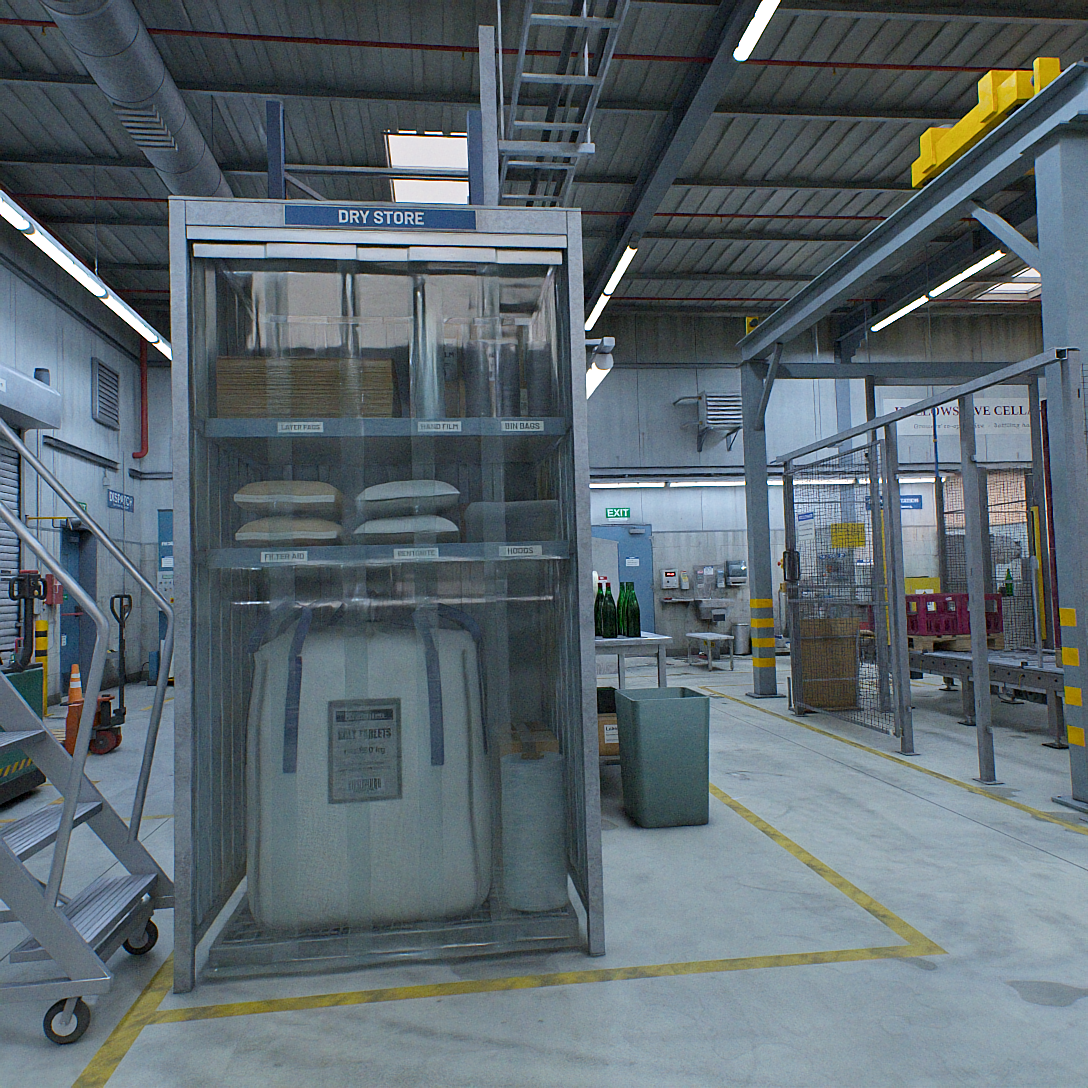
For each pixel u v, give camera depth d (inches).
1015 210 400.16
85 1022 92.85
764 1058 85.15
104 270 444.37
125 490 488.15
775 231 432.35
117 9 185.47
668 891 130.98
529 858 117.34
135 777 227.73
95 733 263.32
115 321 480.46
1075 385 165.89
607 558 454.12
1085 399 173.37
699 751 165.96
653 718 164.95
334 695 114.90
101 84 206.59
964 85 311.16
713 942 112.24
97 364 446.04
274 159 168.53
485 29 176.35
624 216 393.99
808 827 162.62
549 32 273.08
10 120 316.17
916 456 573.78
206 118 316.65
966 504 198.25
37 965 112.79
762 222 421.00
